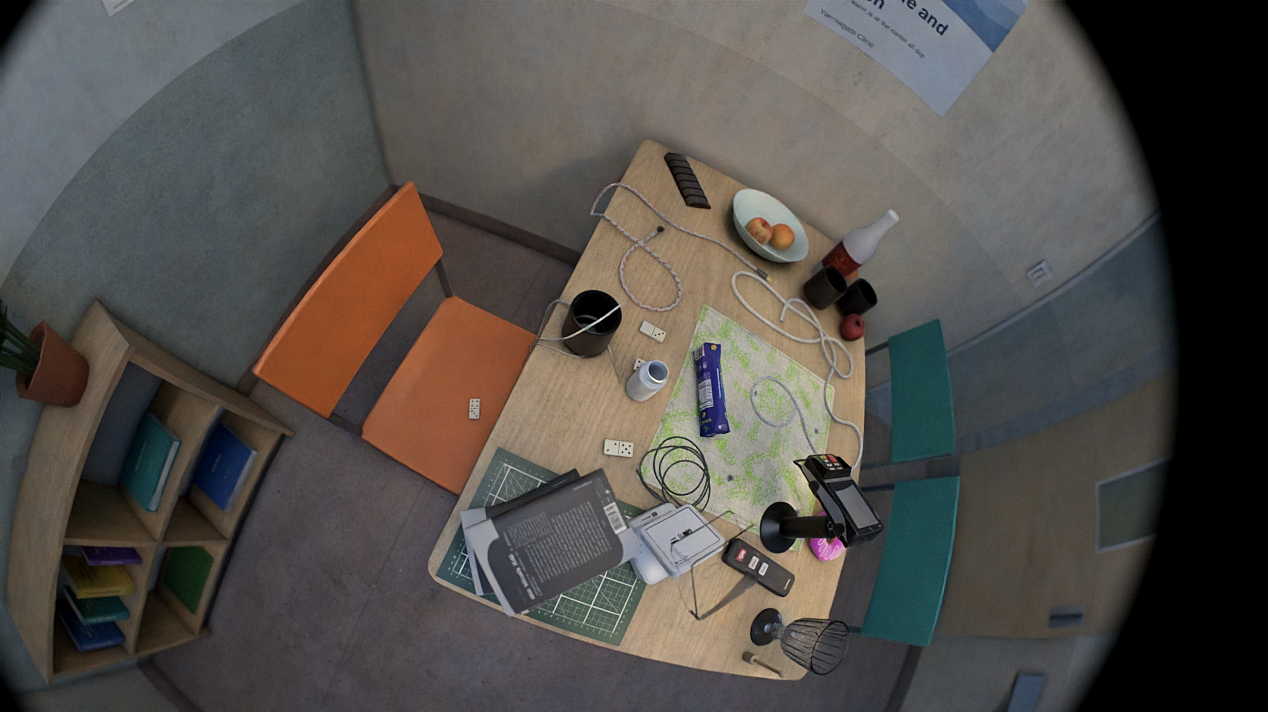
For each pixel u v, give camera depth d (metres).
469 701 0.917
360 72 0.966
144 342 0.595
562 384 0.600
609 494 0.390
